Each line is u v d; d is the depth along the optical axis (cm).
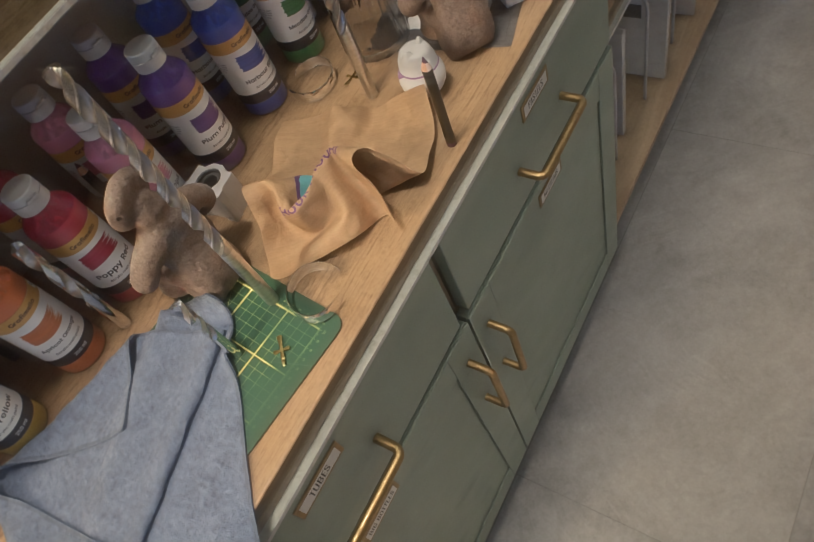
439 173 64.7
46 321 58.8
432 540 94.1
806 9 170.4
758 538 114.9
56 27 69.3
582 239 115.8
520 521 127.2
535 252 95.2
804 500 115.8
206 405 58.0
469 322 80.5
